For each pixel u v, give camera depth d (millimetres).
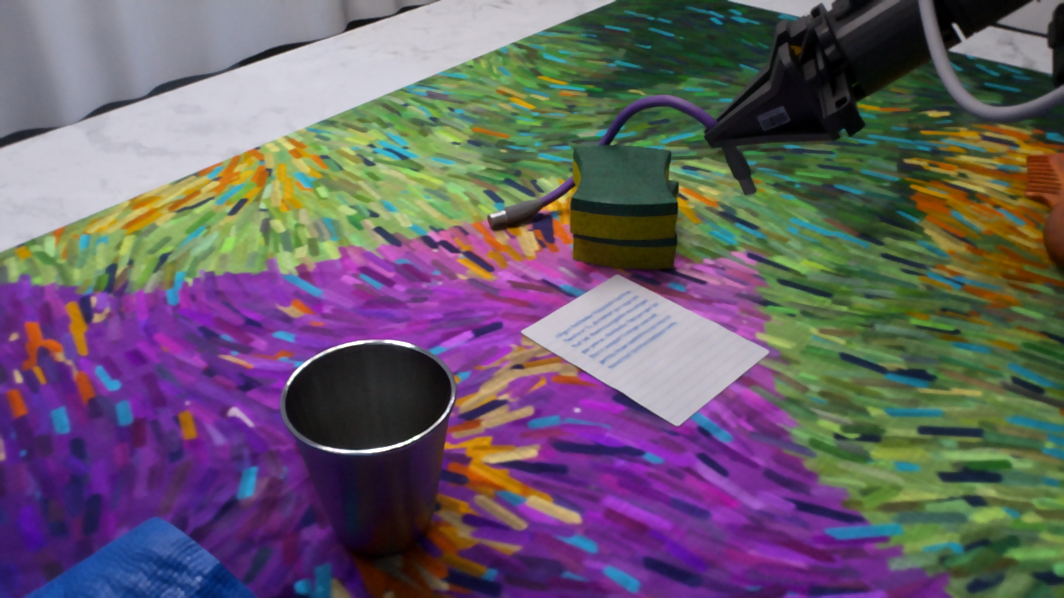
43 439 491
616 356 555
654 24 1063
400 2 1096
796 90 568
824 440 499
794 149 796
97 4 812
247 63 1717
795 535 444
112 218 682
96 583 337
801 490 468
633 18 1079
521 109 857
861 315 595
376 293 607
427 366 426
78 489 462
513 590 416
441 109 855
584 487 468
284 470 475
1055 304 608
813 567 429
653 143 801
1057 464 486
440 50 985
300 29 993
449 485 468
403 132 812
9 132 800
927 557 434
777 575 425
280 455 483
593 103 871
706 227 684
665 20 1075
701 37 1028
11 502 454
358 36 1017
